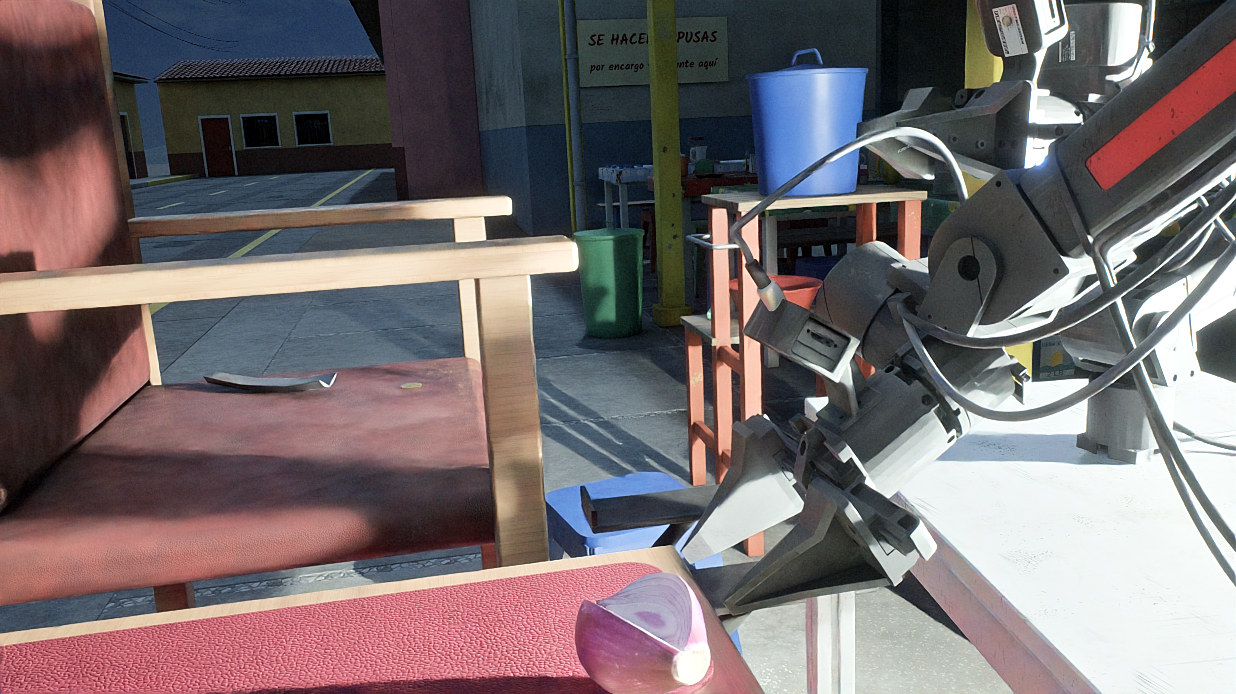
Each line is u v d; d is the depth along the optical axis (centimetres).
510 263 78.3
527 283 80.0
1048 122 63.0
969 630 60.0
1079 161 43.4
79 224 110.2
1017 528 63.5
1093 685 45.9
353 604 64.2
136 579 82.5
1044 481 71.3
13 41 96.5
